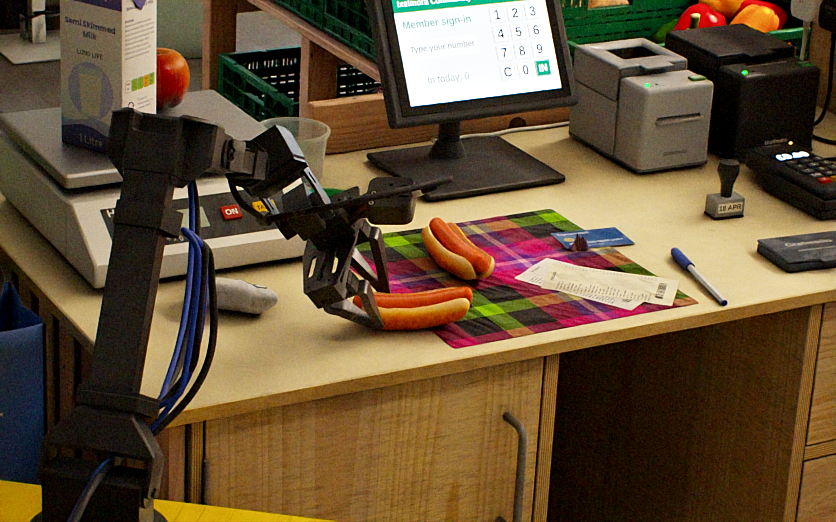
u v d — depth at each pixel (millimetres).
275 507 2264
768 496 2660
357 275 2484
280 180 2177
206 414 2164
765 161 2807
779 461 2630
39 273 2445
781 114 2898
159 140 1869
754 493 2685
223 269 2481
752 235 2662
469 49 2738
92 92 2469
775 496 2648
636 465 2912
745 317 2470
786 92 2889
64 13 2458
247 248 2464
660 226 2675
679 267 2555
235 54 5128
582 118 2929
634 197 2765
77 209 2418
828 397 2601
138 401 1849
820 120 3055
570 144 2943
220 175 2527
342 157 2850
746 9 4071
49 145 2510
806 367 2566
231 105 2676
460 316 2344
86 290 2407
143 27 2448
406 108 2689
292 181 2218
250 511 2093
